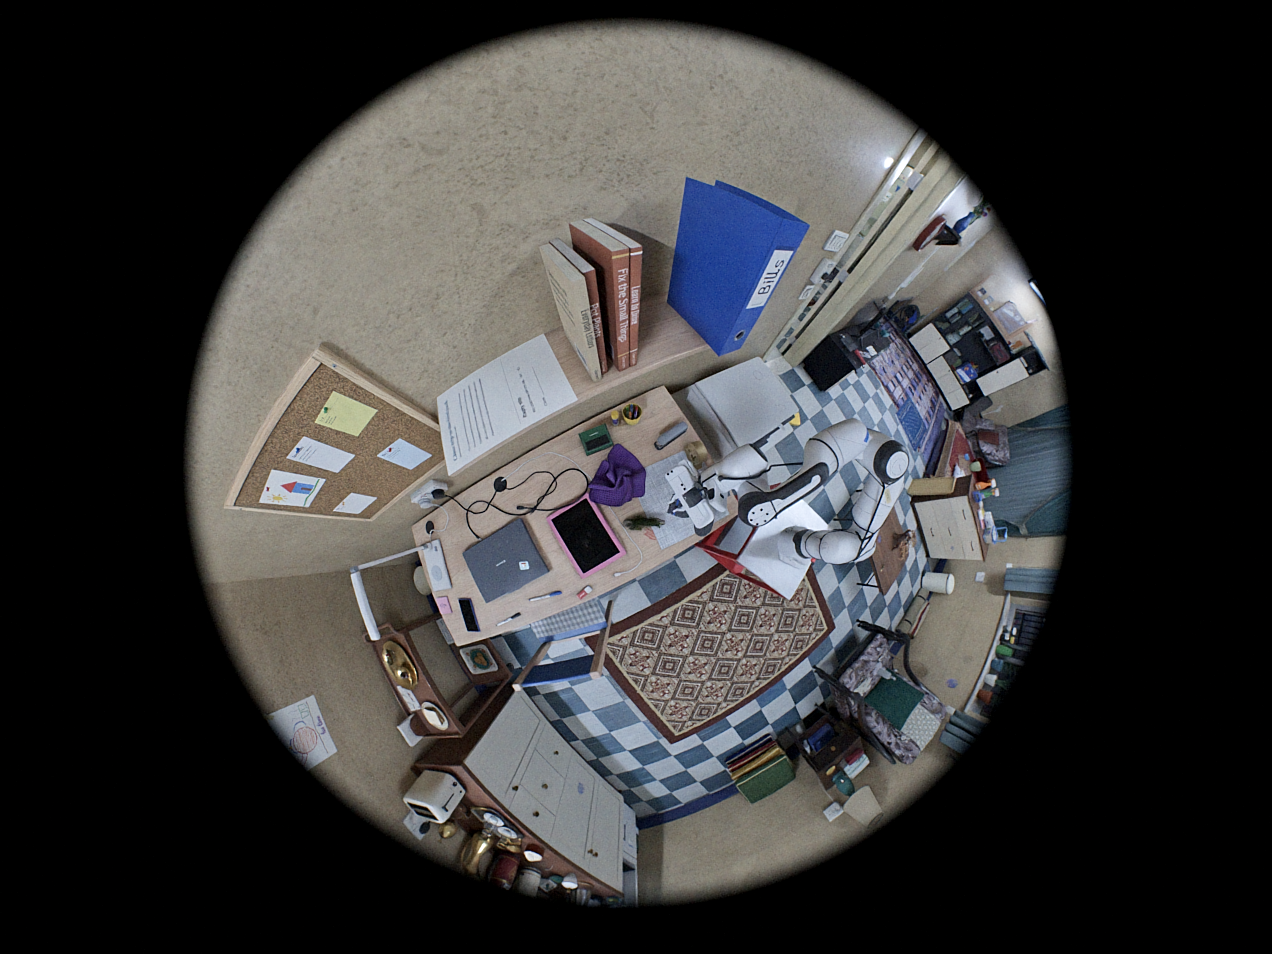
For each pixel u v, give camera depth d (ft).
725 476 1.827
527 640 4.187
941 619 2.547
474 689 3.342
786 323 2.991
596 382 1.306
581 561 2.425
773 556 2.642
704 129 0.393
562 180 0.537
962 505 2.729
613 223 0.858
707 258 0.907
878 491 1.266
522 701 3.280
